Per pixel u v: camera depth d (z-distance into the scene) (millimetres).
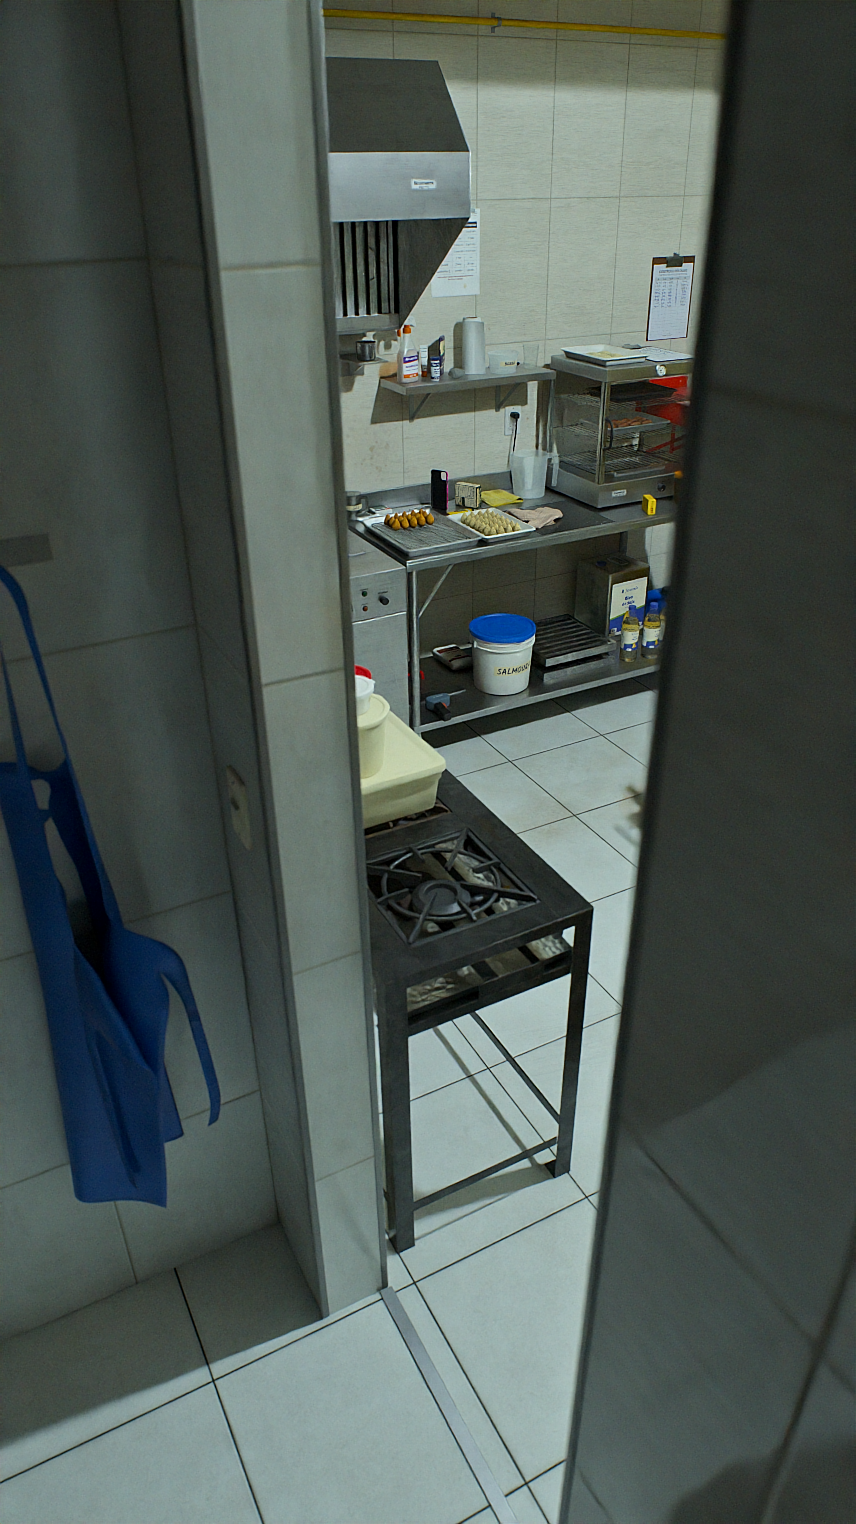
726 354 472
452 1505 1802
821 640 464
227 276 1124
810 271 419
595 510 4050
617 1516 941
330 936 1638
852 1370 573
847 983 503
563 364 3996
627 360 3846
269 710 1399
